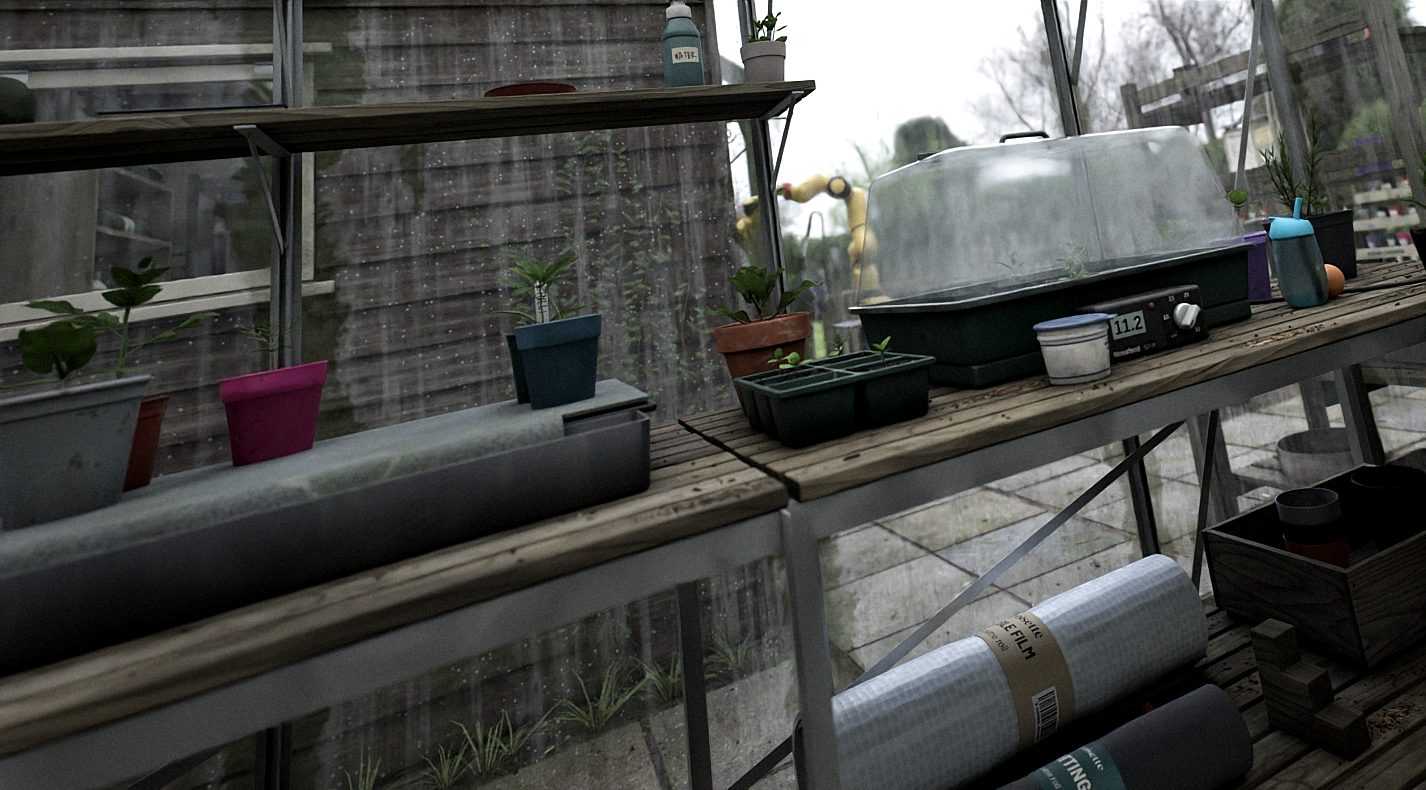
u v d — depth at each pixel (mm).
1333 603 1255
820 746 677
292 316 1075
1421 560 1303
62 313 899
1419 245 1374
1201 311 1126
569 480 751
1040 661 1159
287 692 553
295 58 1145
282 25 1072
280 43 1065
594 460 763
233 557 645
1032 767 1131
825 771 674
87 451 768
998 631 1196
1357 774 1021
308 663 560
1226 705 1050
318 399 959
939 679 1108
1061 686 1150
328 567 668
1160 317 1094
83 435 767
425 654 586
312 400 948
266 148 1035
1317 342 1029
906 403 911
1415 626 1265
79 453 764
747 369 1131
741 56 1290
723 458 871
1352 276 1549
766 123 1397
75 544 658
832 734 683
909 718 1060
